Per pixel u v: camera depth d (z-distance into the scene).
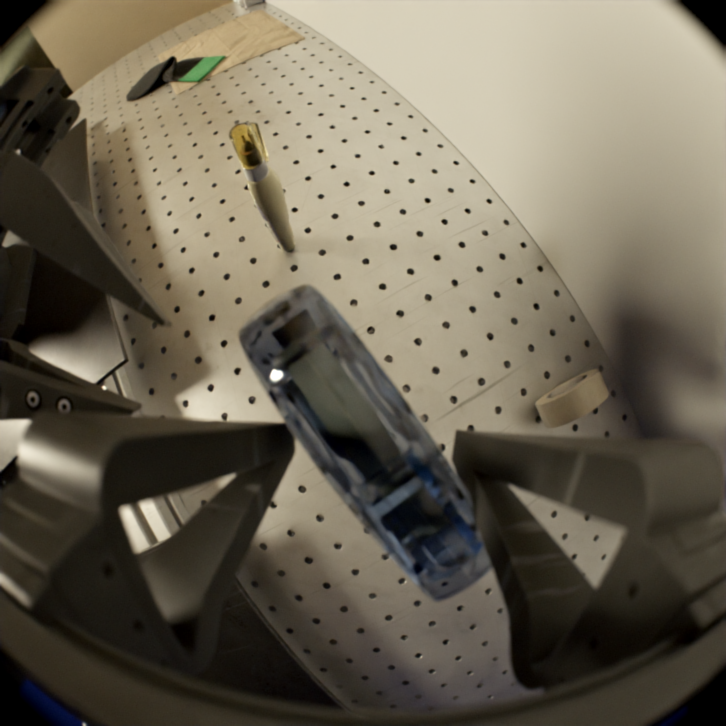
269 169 0.196
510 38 0.157
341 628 0.240
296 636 0.238
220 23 0.379
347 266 0.289
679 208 0.134
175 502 0.247
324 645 0.237
